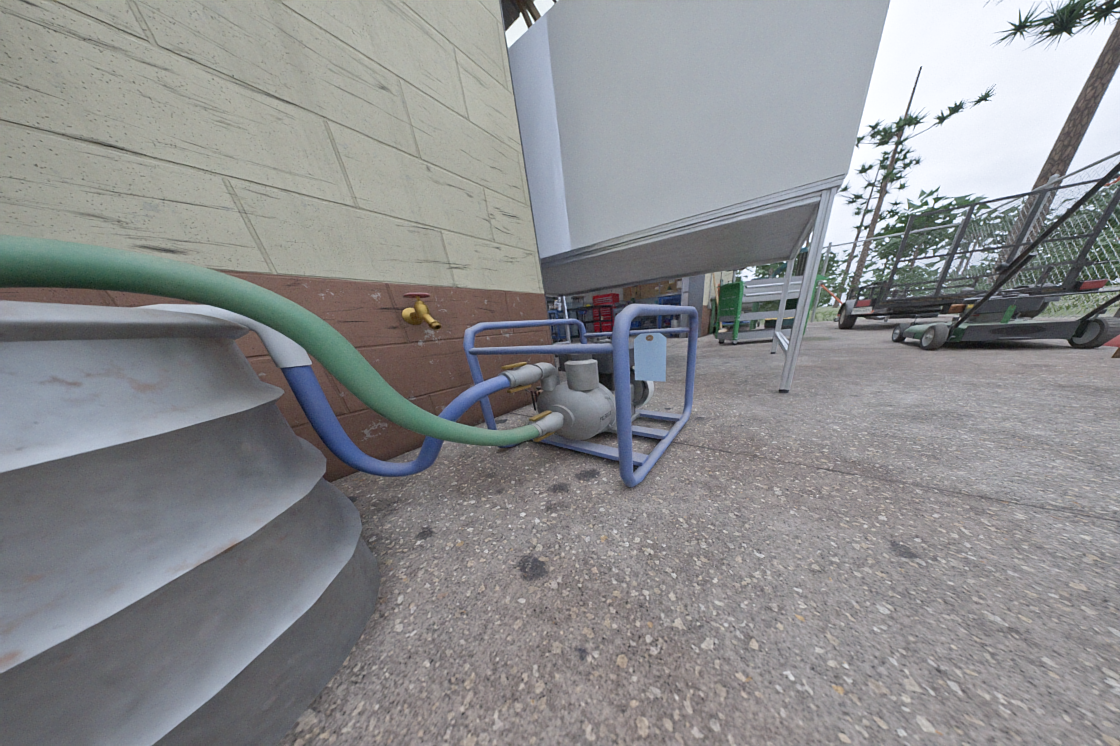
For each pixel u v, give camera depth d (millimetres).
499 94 857
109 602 152
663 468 591
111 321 156
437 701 243
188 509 185
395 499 558
